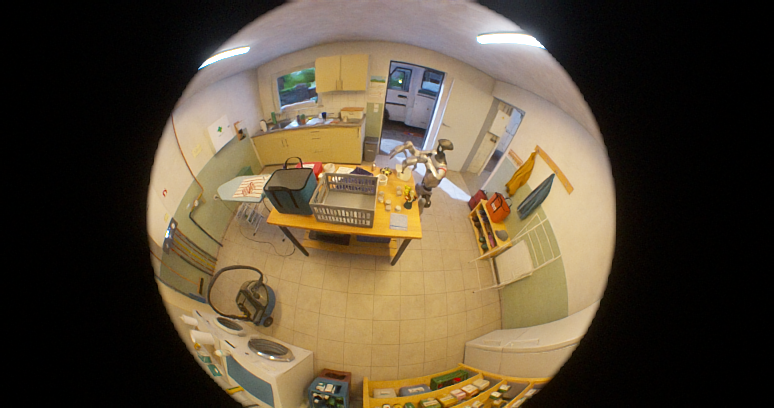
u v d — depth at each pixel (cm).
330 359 94.2
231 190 99.7
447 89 168.6
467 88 146.7
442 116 205.2
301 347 95.6
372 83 173.8
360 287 149.8
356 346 109.0
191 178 60.5
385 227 98.6
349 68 130.4
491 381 36.3
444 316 134.7
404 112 348.2
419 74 236.1
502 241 148.6
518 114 239.8
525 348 32.4
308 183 82.8
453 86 151.0
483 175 325.3
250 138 177.9
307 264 155.9
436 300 146.7
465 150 255.9
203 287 72.9
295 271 148.0
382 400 44.3
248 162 193.8
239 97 96.7
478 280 162.7
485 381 38.4
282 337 96.4
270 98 161.7
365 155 270.2
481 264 177.4
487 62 67.2
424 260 176.4
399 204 111.8
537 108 65.0
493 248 154.6
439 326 127.3
